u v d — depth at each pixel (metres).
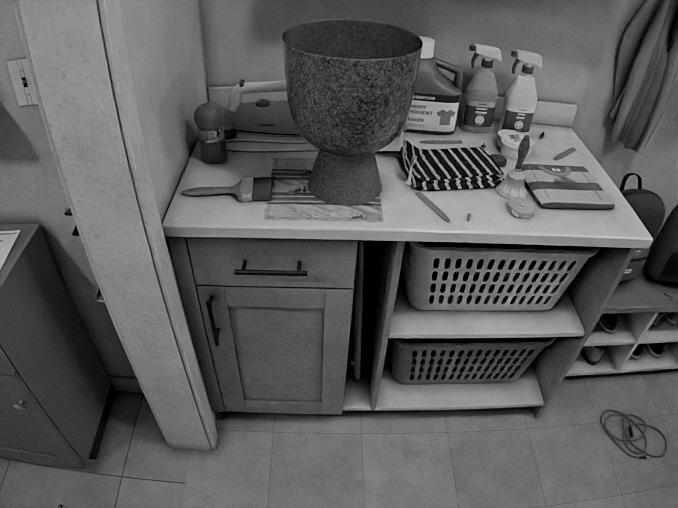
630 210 1.167
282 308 1.286
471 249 1.242
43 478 1.464
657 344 1.803
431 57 1.293
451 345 1.497
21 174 1.134
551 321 1.421
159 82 1.009
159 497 1.462
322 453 1.612
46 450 1.386
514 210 1.117
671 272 1.518
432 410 1.743
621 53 1.312
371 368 1.644
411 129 1.403
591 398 1.769
